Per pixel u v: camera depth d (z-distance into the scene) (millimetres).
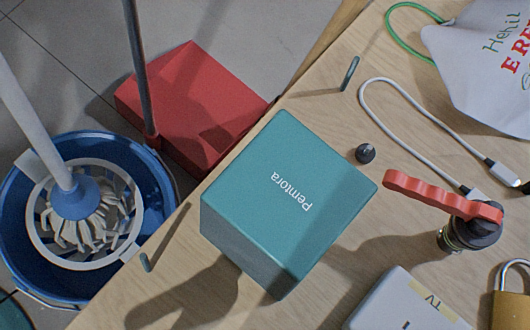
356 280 664
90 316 634
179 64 1583
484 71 686
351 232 677
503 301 655
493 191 702
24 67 1552
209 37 1612
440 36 718
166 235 661
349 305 656
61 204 1070
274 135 559
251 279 656
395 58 737
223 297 649
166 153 1519
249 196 543
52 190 1086
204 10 1632
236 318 644
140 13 1616
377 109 718
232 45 1611
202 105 1558
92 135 1251
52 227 1150
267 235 535
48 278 1347
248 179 547
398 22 751
